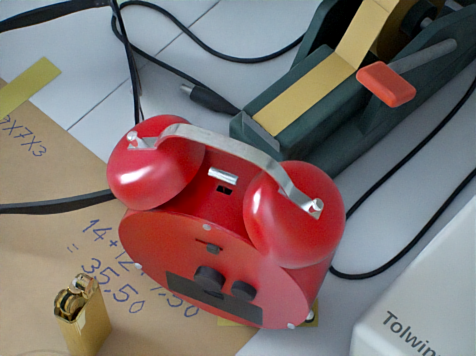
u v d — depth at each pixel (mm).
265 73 772
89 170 737
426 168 735
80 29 792
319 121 685
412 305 619
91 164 739
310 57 706
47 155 743
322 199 567
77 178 734
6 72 775
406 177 732
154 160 567
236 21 793
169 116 587
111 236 714
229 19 794
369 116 706
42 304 693
